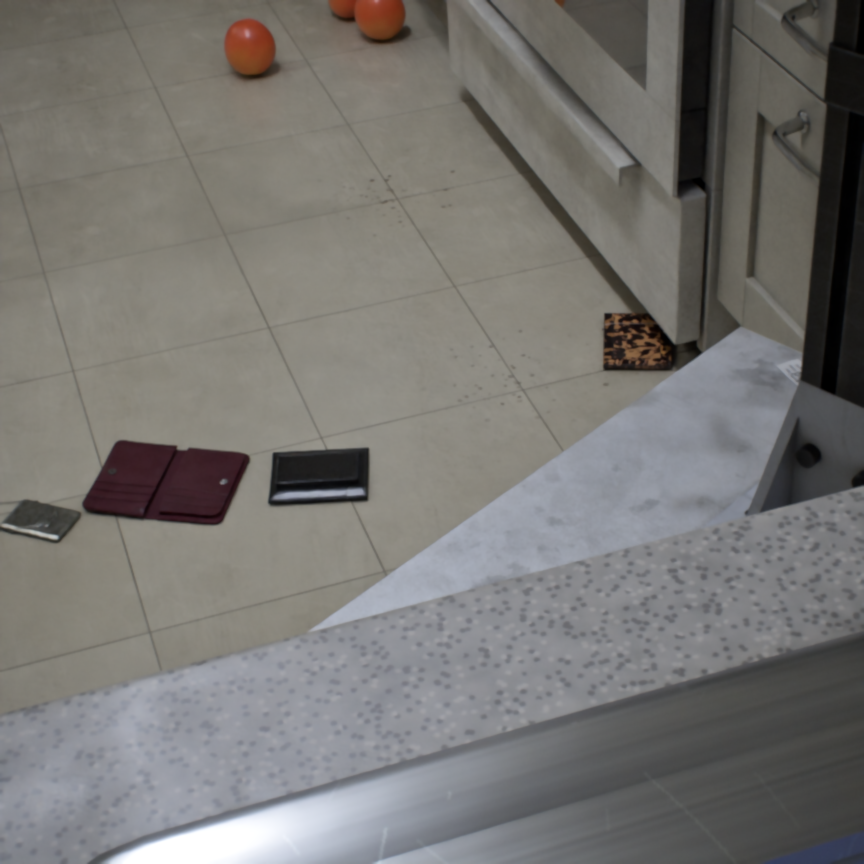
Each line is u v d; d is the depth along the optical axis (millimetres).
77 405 1922
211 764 264
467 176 2295
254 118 2462
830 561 294
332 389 1921
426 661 279
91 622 1638
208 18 2749
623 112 1827
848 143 717
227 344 2004
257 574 1680
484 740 261
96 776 263
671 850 244
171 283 2118
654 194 1824
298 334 2013
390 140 2387
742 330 1133
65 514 1760
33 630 1633
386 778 255
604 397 1883
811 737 259
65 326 2052
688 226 1782
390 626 286
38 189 2326
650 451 1035
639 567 295
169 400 1921
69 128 2466
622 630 283
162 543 1725
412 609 289
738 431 1046
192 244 2190
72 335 2036
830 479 801
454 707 271
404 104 2473
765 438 1040
